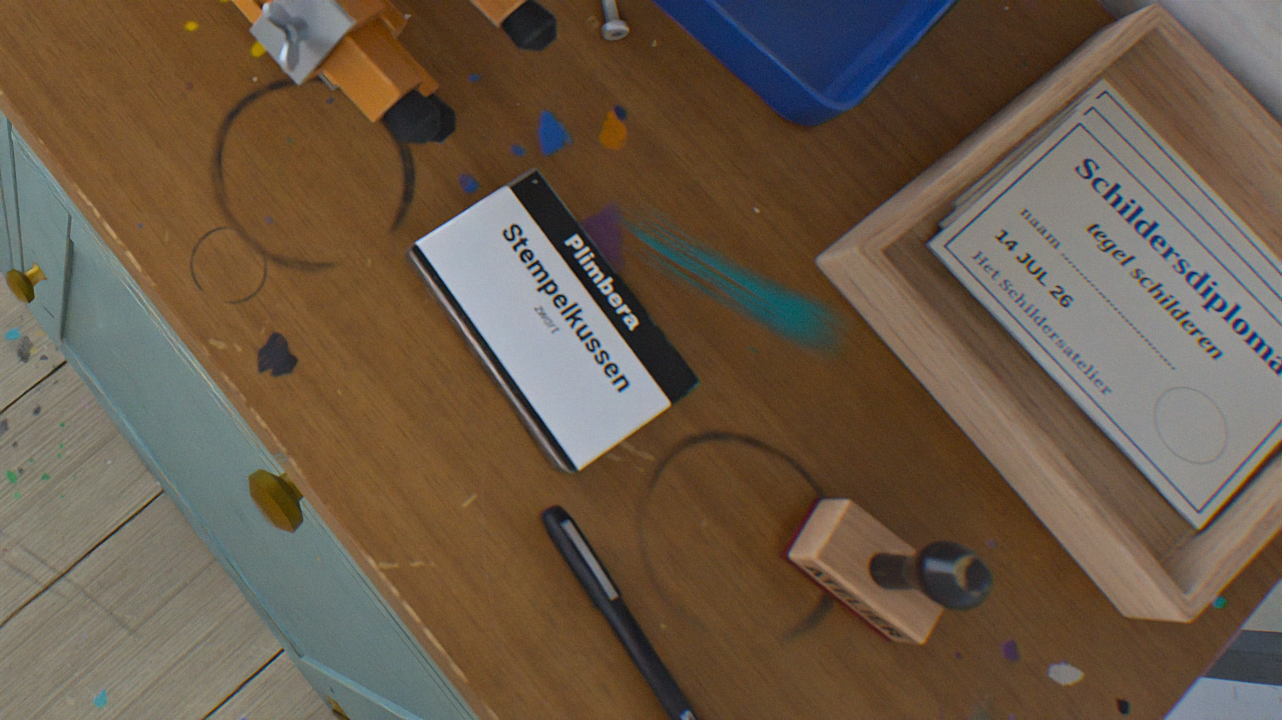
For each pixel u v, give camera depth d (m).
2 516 1.335
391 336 0.507
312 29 0.448
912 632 0.452
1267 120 0.511
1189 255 0.511
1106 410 0.490
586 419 0.482
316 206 0.525
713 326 0.510
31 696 1.277
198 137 0.535
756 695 0.464
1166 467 0.482
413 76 0.447
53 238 0.834
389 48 0.452
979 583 0.412
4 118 0.706
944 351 0.480
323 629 0.925
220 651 1.293
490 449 0.493
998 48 0.553
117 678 1.283
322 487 0.487
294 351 0.505
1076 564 0.480
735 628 0.472
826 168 0.533
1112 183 0.521
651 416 0.482
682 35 0.553
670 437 0.495
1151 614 0.459
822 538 0.463
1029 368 0.501
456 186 0.529
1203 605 0.448
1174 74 0.532
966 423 0.492
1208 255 0.511
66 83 0.543
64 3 0.555
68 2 0.555
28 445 1.360
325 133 0.536
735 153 0.535
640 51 0.551
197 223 0.522
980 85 0.547
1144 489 0.485
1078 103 0.536
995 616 0.474
